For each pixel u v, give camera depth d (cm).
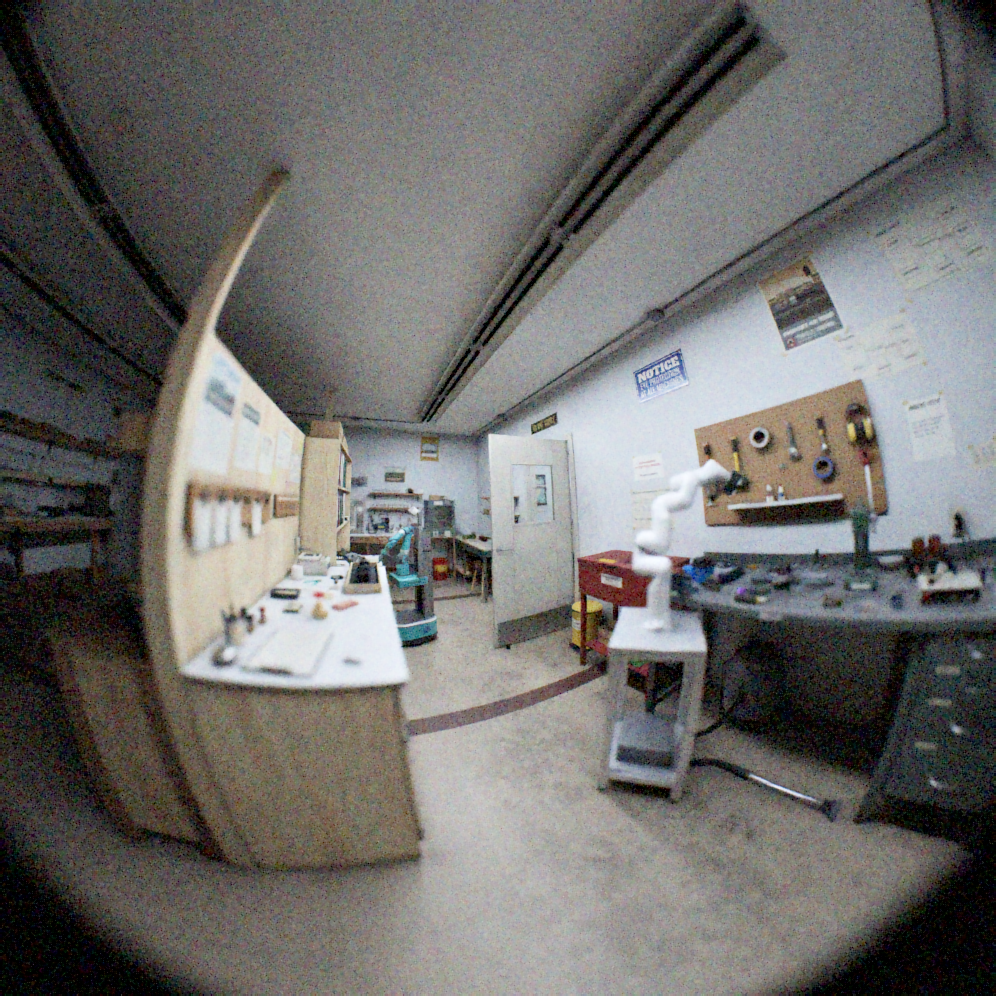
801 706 66.9
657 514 110.1
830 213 72.3
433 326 214.0
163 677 33.2
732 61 31.4
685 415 182.1
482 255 146.0
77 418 148.7
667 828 40.0
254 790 31.9
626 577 161.4
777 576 95.3
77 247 53.1
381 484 492.6
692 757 71.8
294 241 118.1
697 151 73.3
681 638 81.7
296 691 49.9
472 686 164.7
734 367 147.0
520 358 270.7
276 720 44.5
